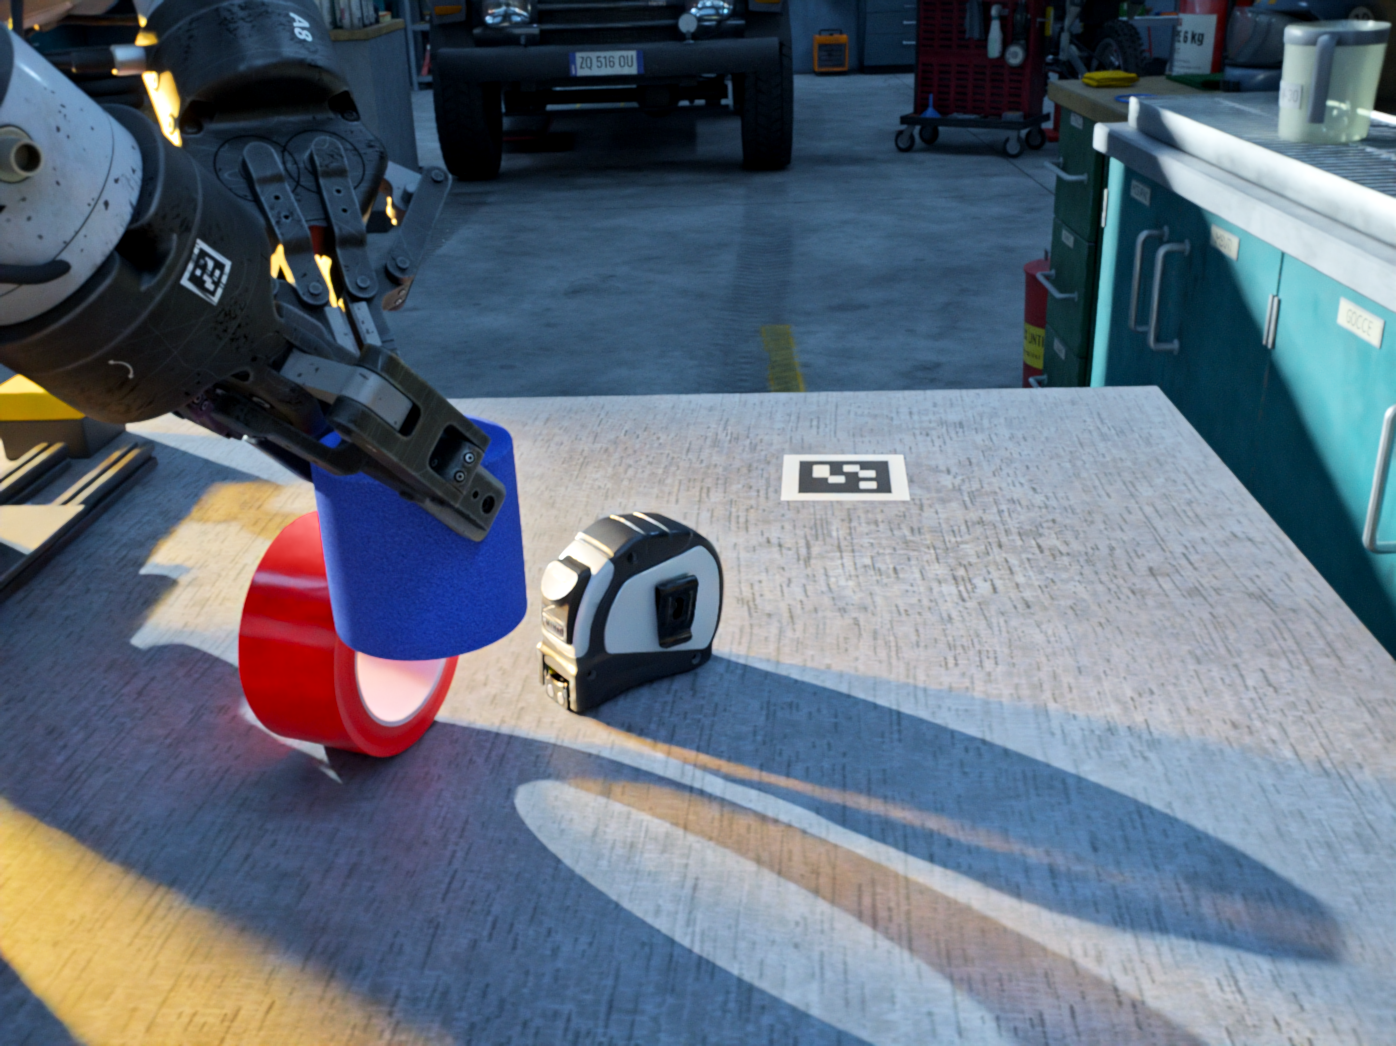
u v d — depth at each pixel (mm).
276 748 668
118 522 938
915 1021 488
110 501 960
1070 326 2974
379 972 520
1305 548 1532
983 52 7578
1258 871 558
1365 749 636
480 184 7358
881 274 5172
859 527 889
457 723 683
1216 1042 475
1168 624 754
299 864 583
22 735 687
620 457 1022
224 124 533
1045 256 3361
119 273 340
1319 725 656
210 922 550
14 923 554
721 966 517
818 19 12244
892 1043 479
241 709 703
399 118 6478
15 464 991
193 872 580
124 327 348
